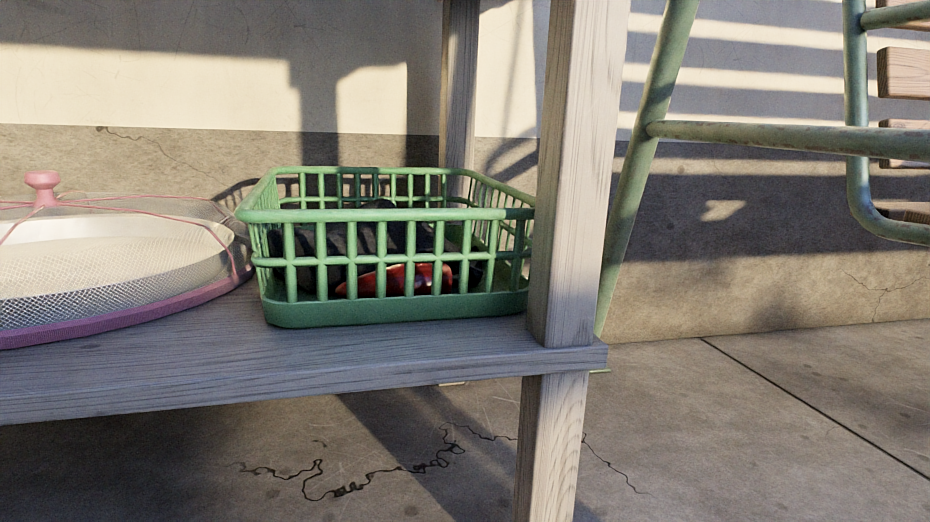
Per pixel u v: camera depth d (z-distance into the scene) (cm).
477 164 99.3
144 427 81.6
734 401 96.1
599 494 71.0
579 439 52.3
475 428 84.8
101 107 81.6
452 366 45.9
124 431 80.4
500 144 99.4
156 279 54.0
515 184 102.3
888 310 138.1
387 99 92.1
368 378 44.2
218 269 64.4
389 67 90.7
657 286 117.3
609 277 96.2
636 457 79.1
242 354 44.9
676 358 112.6
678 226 114.5
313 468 73.9
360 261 49.0
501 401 93.0
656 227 113.1
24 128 79.8
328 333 49.7
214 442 78.7
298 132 89.8
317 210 46.1
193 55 82.9
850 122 65.1
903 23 59.6
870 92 117.9
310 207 93.7
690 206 113.9
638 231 112.3
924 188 129.8
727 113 110.0
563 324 48.3
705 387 100.8
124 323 48.9
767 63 109.3
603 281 96.9
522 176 102.3
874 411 94.8
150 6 79.8
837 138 51.9
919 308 140.9
